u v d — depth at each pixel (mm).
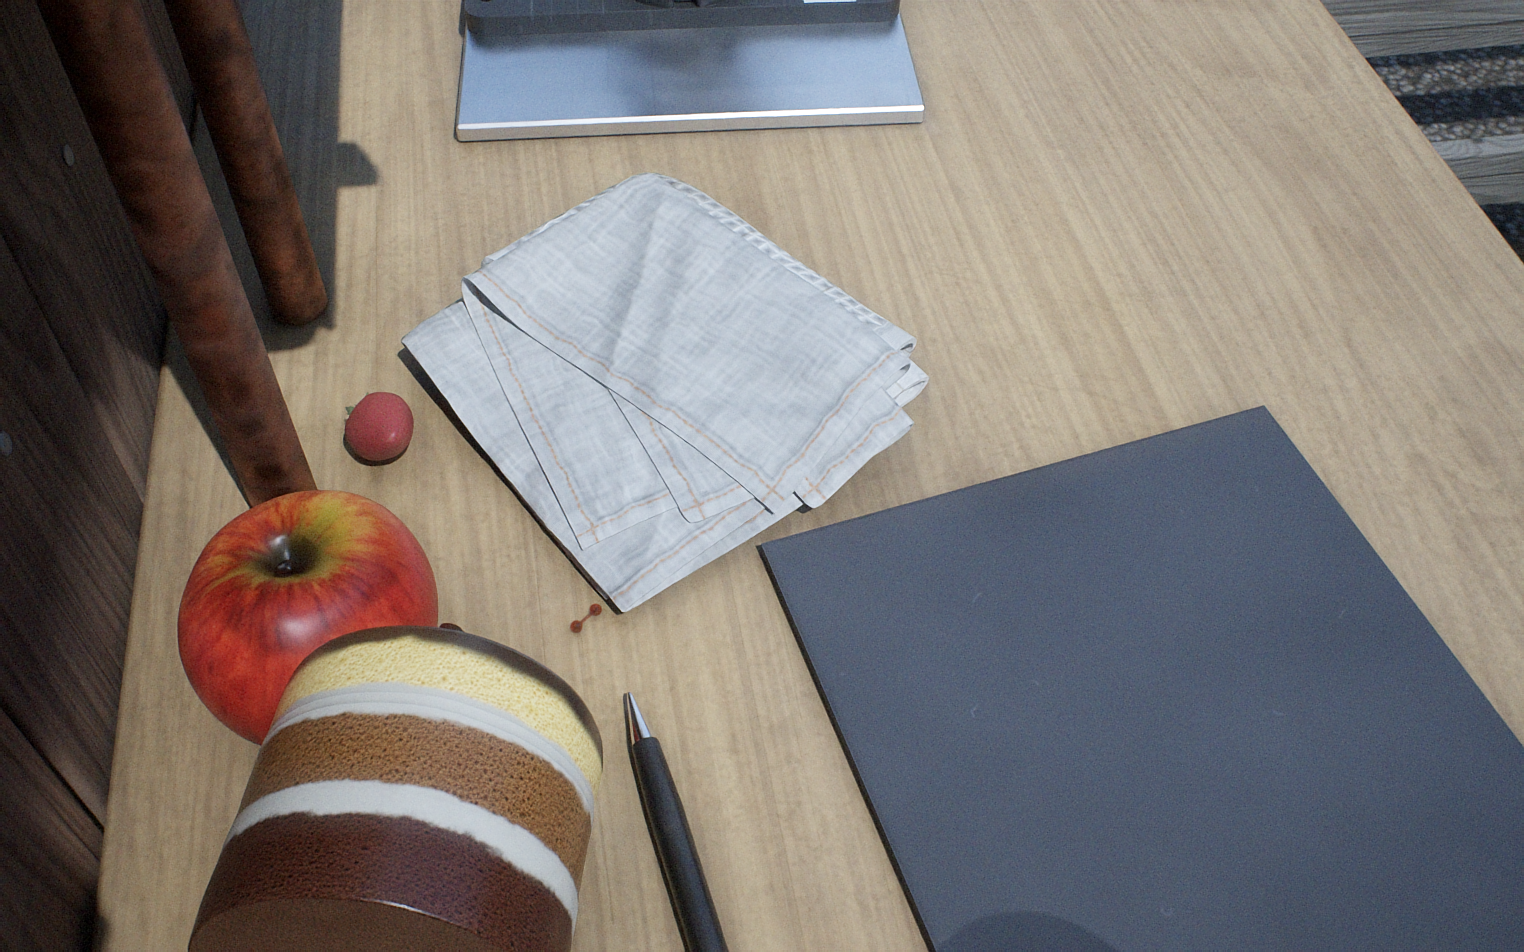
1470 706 415
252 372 399
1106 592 440
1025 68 626
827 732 412
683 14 620
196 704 414
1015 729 408
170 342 510
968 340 516
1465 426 493
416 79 614
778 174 576
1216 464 474
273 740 324
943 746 405
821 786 401
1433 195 574
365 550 376
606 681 422
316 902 284
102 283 457
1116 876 380
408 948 295
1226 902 376
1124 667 422
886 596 438
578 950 370
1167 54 635
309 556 377
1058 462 473
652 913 376
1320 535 455
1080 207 565
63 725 377
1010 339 517
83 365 430
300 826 296
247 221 477
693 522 445
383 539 382
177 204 348
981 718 411
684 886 372
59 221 424
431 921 286
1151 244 552
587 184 570
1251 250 550
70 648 390
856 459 457
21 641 357
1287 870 382
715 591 443
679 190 518
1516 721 418
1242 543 453
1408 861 384
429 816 298
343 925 290
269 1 653
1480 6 1426
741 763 405
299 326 516
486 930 290
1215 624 433
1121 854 384
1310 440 488
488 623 434
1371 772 401
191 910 374
